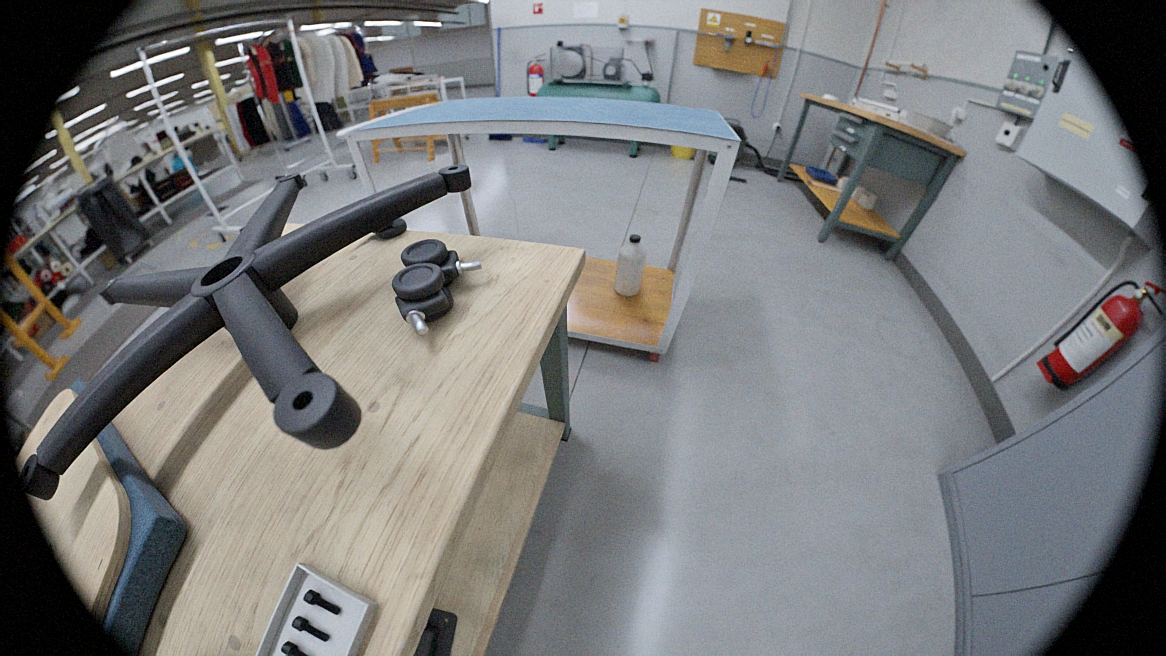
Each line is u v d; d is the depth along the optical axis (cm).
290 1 345.3
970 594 37.3
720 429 85.8
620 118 53.7
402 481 19.4
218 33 665.4
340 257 39.0
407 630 12.6
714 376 99.0
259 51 137.1
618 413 89.4
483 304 32.3
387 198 28.9
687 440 83.6
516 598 55.1
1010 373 74.2
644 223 170.9
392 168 252.4
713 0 175.3
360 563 15.1
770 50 195.9
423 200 31.7
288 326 28.4
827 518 65.7
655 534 66.1
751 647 45.5
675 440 83.6
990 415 79.8
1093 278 39.3
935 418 84.2
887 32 129.6
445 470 20.2
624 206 186.2
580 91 230.2
